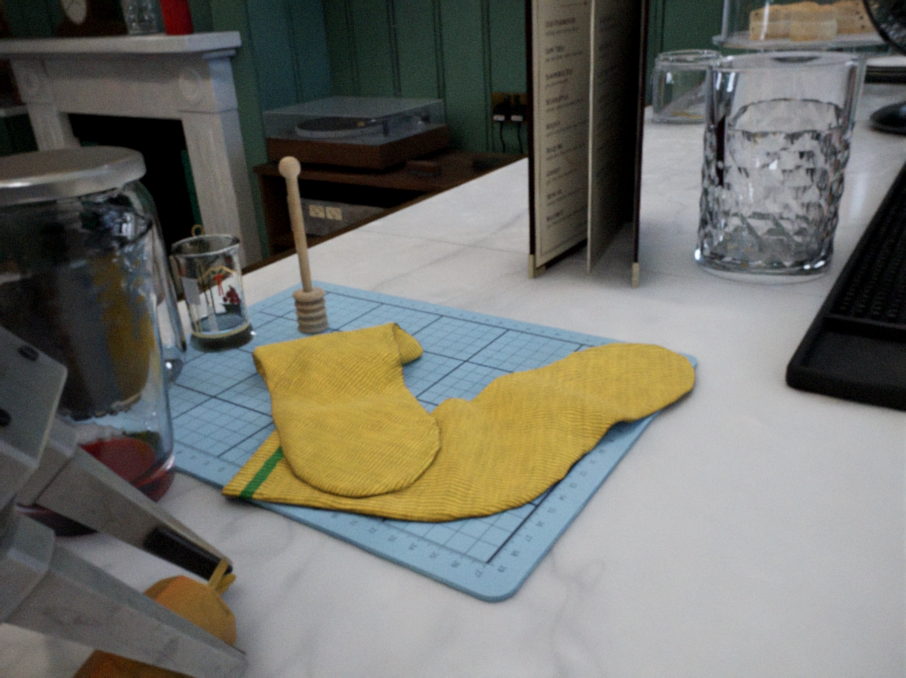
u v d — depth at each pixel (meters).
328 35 2.608
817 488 0.324
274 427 0.391
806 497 0.319
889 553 0.287
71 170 0.359
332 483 0.332
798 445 0.354
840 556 0.287
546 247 0.579
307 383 0.409
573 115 0.572
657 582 0.280
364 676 0.250
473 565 0.290
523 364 0.439
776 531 0.301
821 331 0.446
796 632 0.256
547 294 0.541
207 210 2.639
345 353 0.419
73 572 0.204
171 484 0.356
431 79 2.447
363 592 0.284
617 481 0.337
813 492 0.322
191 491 0.350
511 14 2.218
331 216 2.378
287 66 2.494
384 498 0.325
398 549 0.301
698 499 0.322
